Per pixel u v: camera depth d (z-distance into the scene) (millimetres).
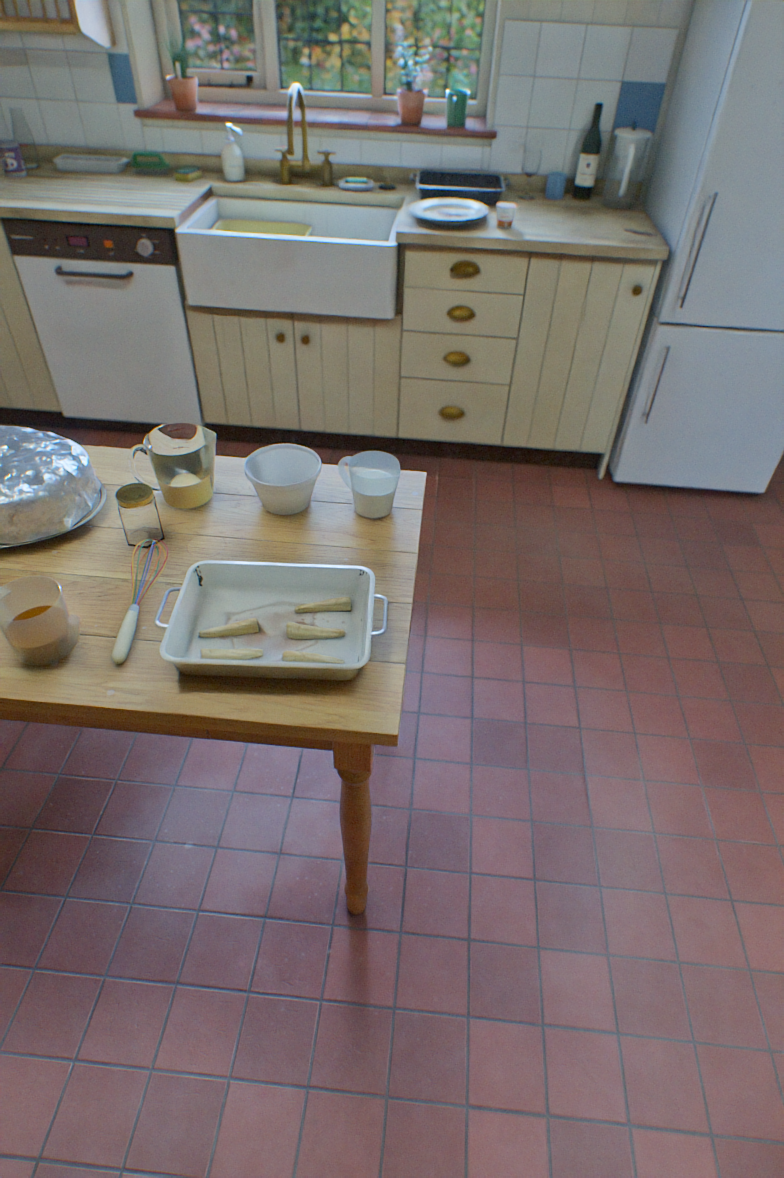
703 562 2550
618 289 2413
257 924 1569
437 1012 1452
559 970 1520
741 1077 1387
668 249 2283
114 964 1498
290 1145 1285
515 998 1477
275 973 1496
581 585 2436
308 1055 1389
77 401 2885
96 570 1275
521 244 2311
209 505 1431
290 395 2792
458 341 2585
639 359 2608
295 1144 1286
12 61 2610
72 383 2831
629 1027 1444
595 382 2649
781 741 1982
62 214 2375
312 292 2463
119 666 1113
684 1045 1424
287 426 2887
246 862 1672
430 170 2694
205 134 2714
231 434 3014
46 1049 1381
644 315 2465
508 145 2650
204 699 1071
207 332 2646
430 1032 1425
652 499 2830
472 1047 1409
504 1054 1402
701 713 2045
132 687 1083
